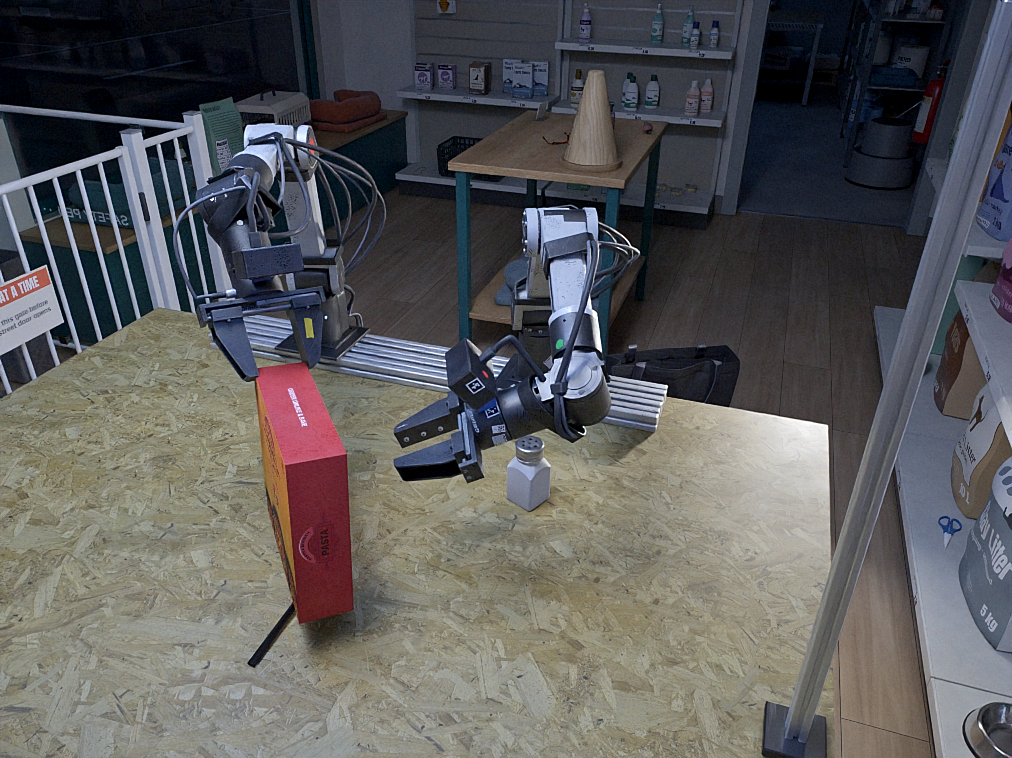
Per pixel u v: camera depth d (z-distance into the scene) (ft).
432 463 2.788
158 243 7.632
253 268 2.848
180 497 3.690
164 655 2.902
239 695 2.757
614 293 10.469
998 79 1.563
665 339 10.927
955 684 5.463
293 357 4.792
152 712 2.695
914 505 7.138
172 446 4.044
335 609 2.896
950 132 13.731
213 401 4.423
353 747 2.589
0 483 3.767
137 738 2.610
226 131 11.999
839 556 2.195
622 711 2.718
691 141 15.140
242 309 3.109
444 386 4.515
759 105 25.026
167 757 2.552
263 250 2.860
